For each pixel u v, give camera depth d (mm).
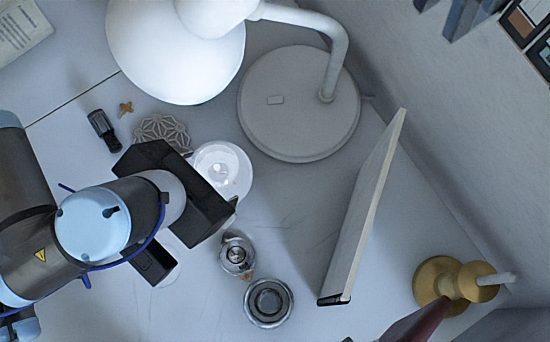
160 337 889
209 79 657
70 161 945
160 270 679
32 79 974
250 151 954
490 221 902
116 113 964
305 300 905
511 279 650
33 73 976
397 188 944
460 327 900
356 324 898
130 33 627
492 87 686
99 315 895
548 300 883
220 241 922
